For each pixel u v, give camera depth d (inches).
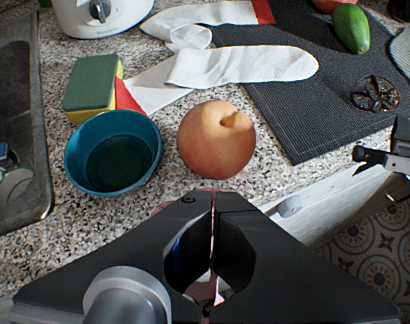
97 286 2.10
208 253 4.68
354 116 15.19
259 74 16.68
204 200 4.86
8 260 12.42
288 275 2.94
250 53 17.59
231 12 19.64
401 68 16.75
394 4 18.87
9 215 13.40
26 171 18.61
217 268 4.65
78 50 18.99
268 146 14.65
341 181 20.53
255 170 14.07
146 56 18.18
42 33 20.46
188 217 4.25
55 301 2.45
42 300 2.44
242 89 16.47
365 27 16.36
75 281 2.76
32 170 18.17
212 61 17.47
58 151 15.13
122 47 18.77
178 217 4.24
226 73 16.80
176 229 3.90
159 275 2.94
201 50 17.93
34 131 15.72
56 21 21.08
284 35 18.50
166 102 16.17
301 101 15.78
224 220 4.32
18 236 12.97
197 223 4.31
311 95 15.96
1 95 23.17
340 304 2.47
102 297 2.01
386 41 18.25
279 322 2.31
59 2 16.93
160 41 18.82
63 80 17.66
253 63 17.14
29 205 13.61
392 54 17.38
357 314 2.32
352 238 47.48
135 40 19.03
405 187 37.35
